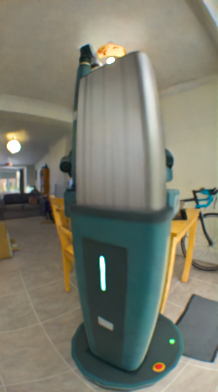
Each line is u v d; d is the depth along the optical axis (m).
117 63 0.225
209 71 1.002
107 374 0.228
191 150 1.506
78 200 0.308
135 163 0.224
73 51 0.925
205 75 1.097
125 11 0.440
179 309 0.771
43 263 1.499
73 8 0.371
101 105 0.257
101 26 0.629
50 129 3.160
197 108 1.359
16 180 7.943
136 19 0.528
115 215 0.233
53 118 2.024
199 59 0.869
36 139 3.739
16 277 1.129
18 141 3.661
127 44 0.861
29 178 7.952
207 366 0.199
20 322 0.598
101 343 0.290
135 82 0.209
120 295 0.236
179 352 0.293
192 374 0.188
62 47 0.843
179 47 0.786
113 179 0.250
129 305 0.227
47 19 0.433
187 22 0.421
